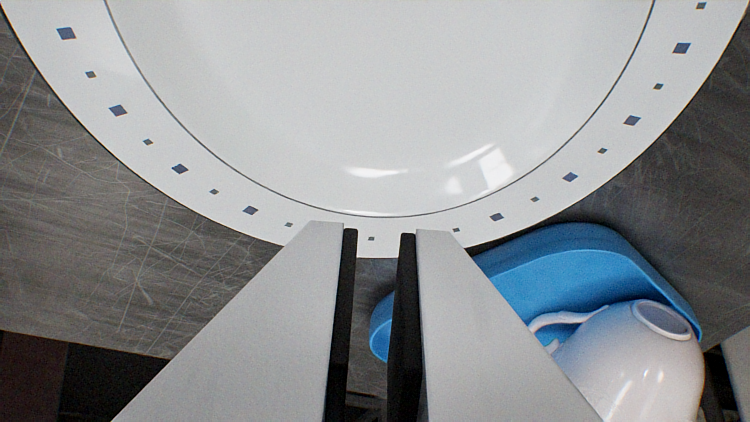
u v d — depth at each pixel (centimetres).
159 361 248.4
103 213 46.2
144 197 45.3
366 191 43.0
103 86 35.1
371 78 37.8
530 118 40.0
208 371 8.5
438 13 35.0
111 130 37.3
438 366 8.9
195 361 8.6
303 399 8.2
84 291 52.4
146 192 44.9
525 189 42.3
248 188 41.0
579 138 39.4
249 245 49.4
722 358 267.3
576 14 35.5
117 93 35.5
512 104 39.6
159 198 45.4
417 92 38.7
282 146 40.7
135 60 34.1
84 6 31.8
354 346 60.0
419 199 43.2
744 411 192.1
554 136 39.7
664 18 33.8
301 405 8.1
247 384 8.4
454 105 39.5
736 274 55.0
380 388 65.8
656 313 53.7
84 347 239.2
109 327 56.0
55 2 31.6
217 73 37.0
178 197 41.3
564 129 39.2
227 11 34.4
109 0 31.7
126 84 35.1
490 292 10.5
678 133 43.5
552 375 9.0
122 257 49.6
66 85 35.0
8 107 39.4
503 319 9.9
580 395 8.7
